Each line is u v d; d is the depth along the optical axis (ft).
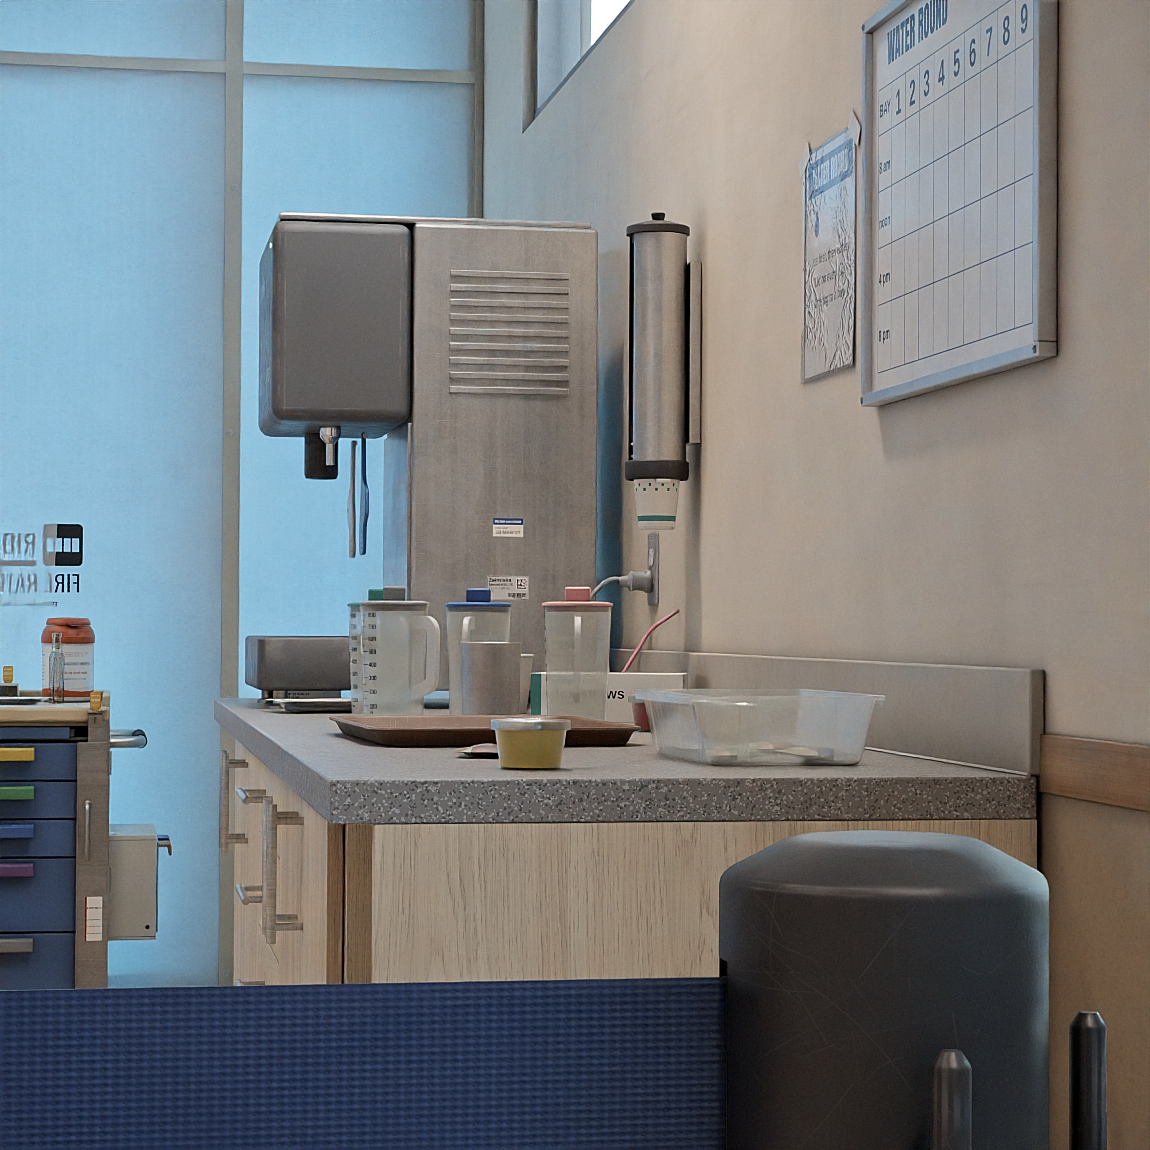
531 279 14.271
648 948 7.822
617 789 7.814
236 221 20.048
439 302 14.181
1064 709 7.895
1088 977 7.669
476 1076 1.782
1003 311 8.358
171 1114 1.745
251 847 14.191
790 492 11.093
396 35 20.297
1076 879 7.770
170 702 19.908
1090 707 7.687
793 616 11.026
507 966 7.747
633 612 14.388
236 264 20.042
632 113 14.539
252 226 20.076
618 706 12.355
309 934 10.099
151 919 18.094
